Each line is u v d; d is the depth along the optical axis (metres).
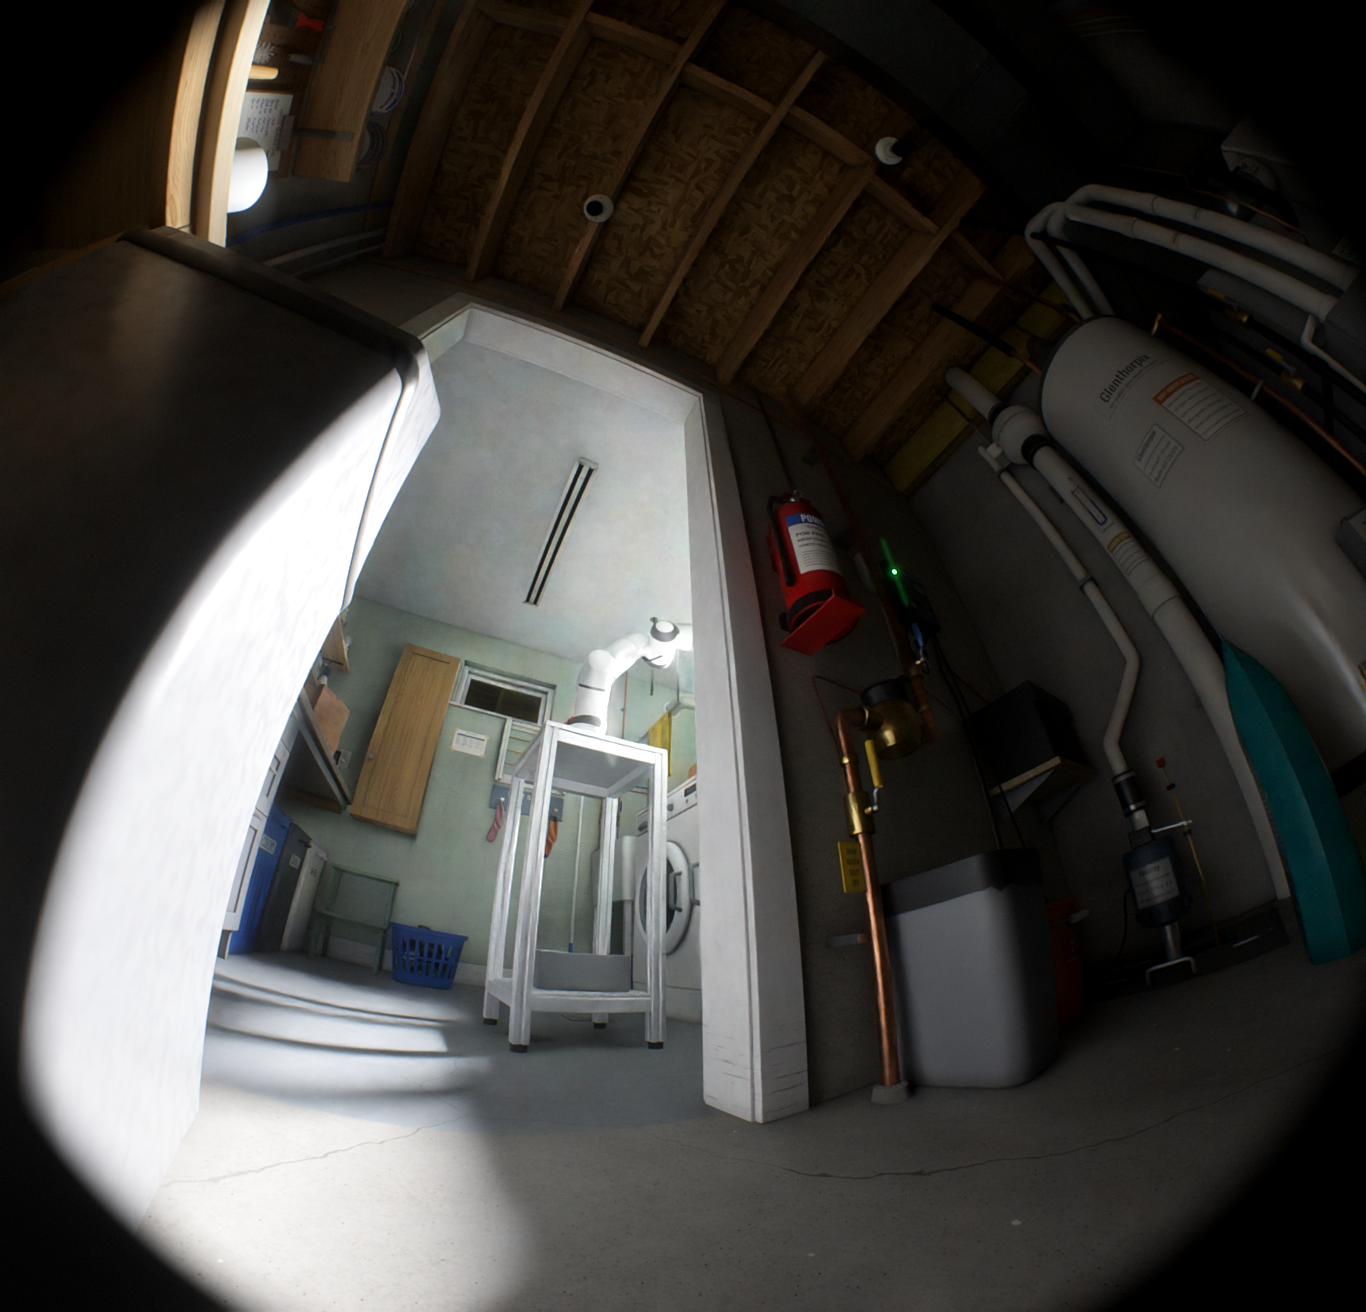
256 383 0.186
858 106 0.982
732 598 0.978
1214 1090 0.117
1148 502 0.795
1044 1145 0.188
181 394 0.148
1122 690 1.023
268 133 0.419
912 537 1.965
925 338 1.808
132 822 0.105
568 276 1.482
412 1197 0.176
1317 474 0.338
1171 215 0.469
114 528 0.109
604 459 2.191
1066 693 1.308
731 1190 0.248
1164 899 0.610
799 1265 0.131
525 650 3.388
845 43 0.614
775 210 1.408
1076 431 1.014
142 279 0.131
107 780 0.089
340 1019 0.671
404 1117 0.324
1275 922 0.351
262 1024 0.454
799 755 0.838
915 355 1.862
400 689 2.613
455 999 1.368
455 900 2.224
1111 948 0.863
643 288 1.715
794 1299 0.098
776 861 0.665
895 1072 0.443
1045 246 0.979
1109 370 0.819
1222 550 0.575
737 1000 0.546
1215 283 0.447
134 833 0.107
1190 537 0.670
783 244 1.531
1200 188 0.384
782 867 0.663
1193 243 0.431
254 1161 0.133
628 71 0.919
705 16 0.644
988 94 0.639
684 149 1.205
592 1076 0.637
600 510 2.445
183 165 0.162
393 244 1.262
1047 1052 0.364
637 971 1.822
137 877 0.109
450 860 2.338
